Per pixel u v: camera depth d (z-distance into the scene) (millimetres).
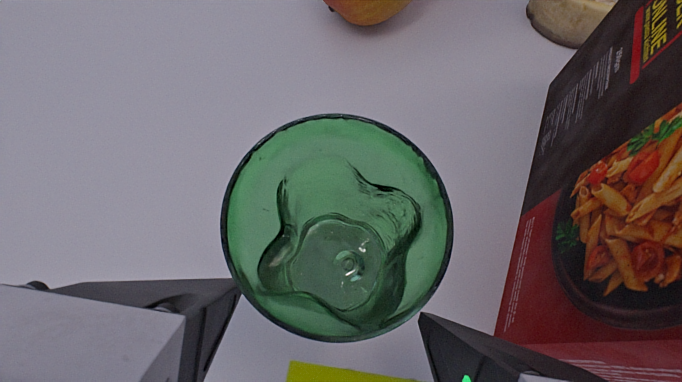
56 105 253
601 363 133
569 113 215
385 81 275
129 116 251
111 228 213
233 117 254
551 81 281
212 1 310
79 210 218
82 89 261
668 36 145
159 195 224
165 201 222
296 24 301
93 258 205
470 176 239
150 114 253
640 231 116
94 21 293
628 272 113
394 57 287
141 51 280
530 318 162
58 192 223
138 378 51
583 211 154
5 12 294
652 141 128
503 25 310
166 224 216
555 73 285
